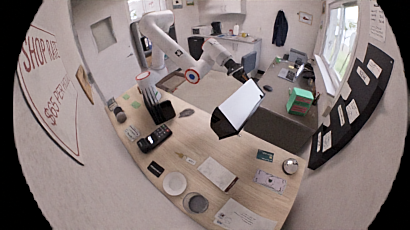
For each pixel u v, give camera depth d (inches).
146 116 30.25
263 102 41.85
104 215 2.41
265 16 76.48
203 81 108.57
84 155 4.73
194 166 20.50
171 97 35.35
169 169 20.08
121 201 4.87
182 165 20.68
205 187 17.62
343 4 12.94
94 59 50.59
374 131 5.45
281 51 87.88
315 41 62.41
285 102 41.17
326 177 14.85
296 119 34.92
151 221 5.49
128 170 12.24
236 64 21.04
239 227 12.08
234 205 14.95
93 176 4.18
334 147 15.20
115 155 11.98
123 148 20.65
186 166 20.53
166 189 16.66
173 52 19.86
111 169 7.64
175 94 97.28
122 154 16.00
